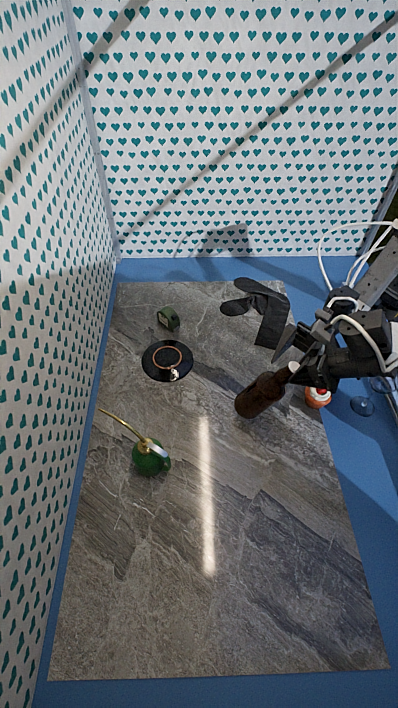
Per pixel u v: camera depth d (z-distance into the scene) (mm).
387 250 818
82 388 936
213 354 1105
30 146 643
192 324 1187
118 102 992
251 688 619
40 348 676
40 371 674
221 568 736
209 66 931
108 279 1264
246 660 642
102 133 1056
